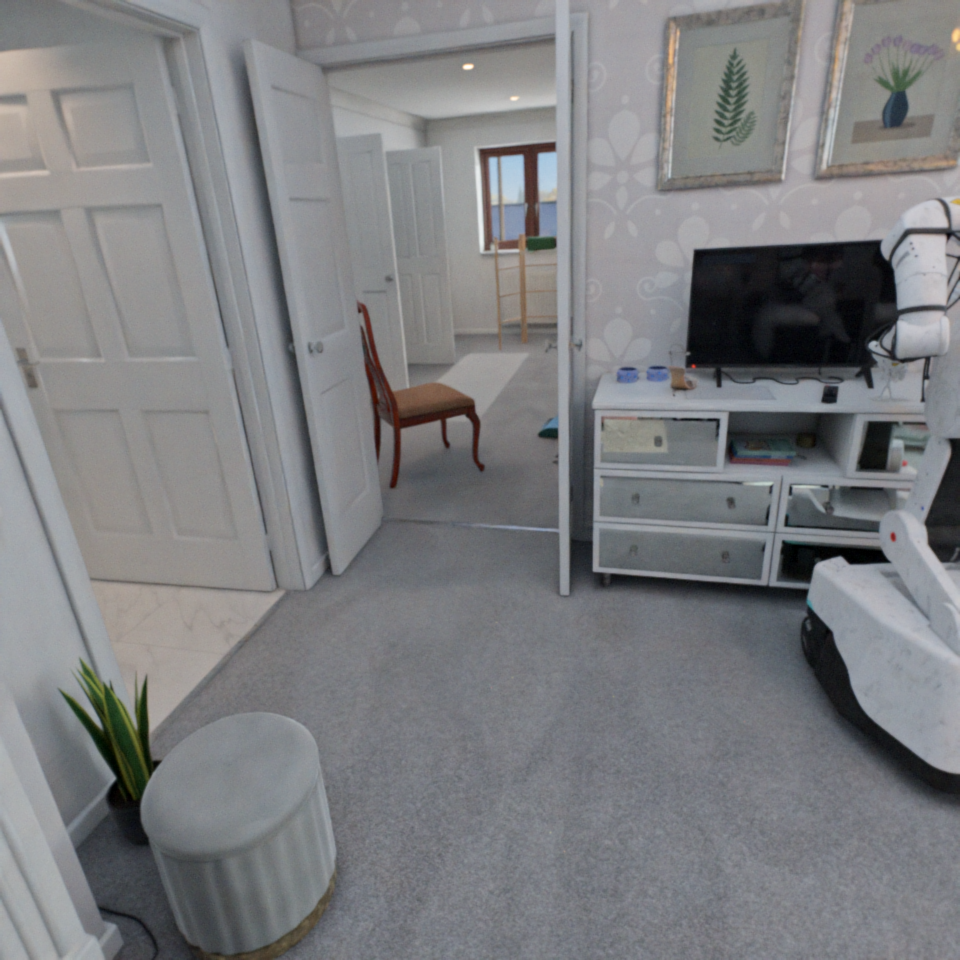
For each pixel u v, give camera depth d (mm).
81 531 2852
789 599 2499
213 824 1257
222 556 2736
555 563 2847
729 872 1515
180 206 2181
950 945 1354
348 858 1601
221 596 2753
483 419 4860
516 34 2318
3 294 2465
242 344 2357
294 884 1371
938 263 1448
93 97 2112
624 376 2498
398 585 2753
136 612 2679
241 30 2200
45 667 1580
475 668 2227
